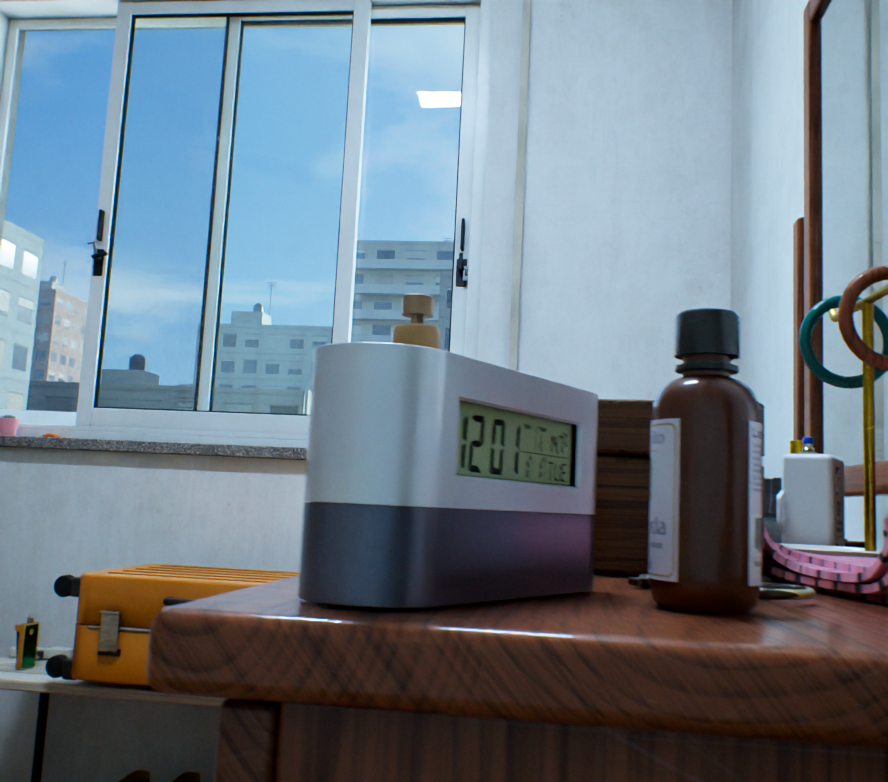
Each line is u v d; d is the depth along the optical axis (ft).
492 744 0.853
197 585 5.745
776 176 5.664
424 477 0.937
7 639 7.416
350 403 0.935
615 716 0.799
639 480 1.620
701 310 1.096
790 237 5.258
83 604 5.826
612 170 7.369
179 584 5.759
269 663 0.838
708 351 1.086
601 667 0.804
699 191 7.265
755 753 0.826
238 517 7.334
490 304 7.334
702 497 1.041
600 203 7.344
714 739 0.831
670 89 7.405
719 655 0.797
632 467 1.626
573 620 0.913
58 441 7.484
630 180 7.341
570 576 1.173
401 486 0.924
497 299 7.333
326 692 0.829
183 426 7.616
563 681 0.806
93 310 7.844
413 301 1.420
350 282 7.616
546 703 0.805
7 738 7.305
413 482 0.929
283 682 0.834
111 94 8.103
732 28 7.411
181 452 7.352
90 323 7.831
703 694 0.791
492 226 7.420
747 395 1.069
